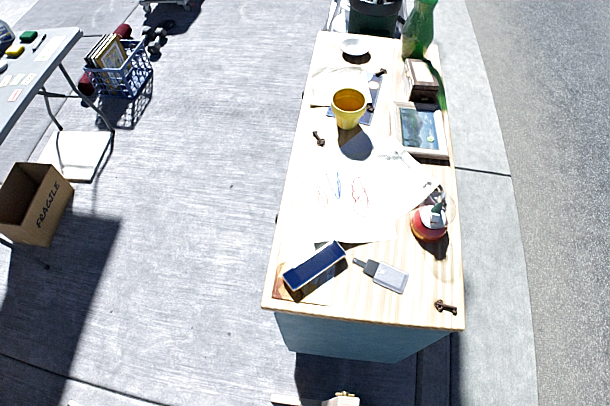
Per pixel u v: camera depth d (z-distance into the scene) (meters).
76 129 2.242
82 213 1.905
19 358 1.480
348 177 0.987
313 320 0.907
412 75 1.107
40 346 1.515
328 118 1.103
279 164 2.083
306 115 1.109
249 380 1.492
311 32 2.770
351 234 0.898
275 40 2.710
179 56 2.620
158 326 1.601
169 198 1.961
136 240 1.826
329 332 1.014
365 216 0.928
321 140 1.051
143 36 2.686
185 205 1.939
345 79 1.190
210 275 1.738
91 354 1.515
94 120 2.281
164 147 2.149
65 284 1.687
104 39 2.211
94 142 2.149
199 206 1.937
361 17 1.570
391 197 0.958
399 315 0.799
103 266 1.746
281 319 0.948
